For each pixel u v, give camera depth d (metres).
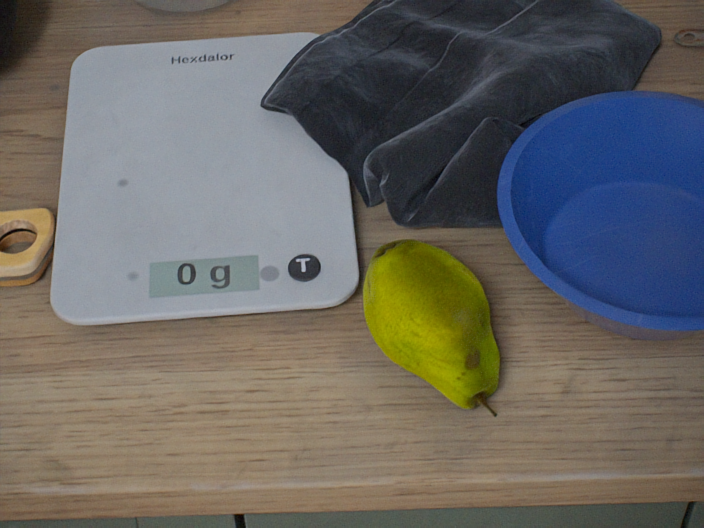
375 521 0.731
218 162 0.803
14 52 0.904
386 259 0.680
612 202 0.790
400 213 0.770
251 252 0.754
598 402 0.700
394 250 0.681
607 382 0.708
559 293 0.686
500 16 0.897
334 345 0.731
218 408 0.706
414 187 0.765
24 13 0.931
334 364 0.722
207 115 0.830
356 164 0.797
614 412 0.695
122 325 0.746
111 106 0.839
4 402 0.714
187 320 0.746
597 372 0.712
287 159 0.802
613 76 0.822
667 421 0.690
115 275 0.747
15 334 0.744
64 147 0.817
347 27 0.886
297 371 0.720
